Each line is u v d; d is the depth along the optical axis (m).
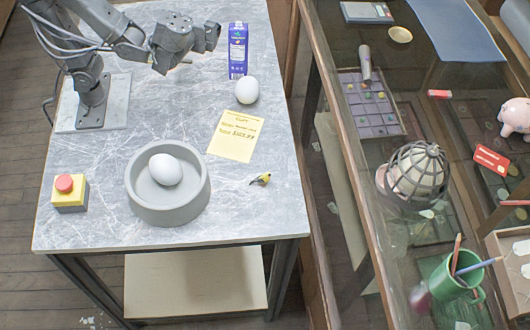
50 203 0.919
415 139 1.588
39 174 1.946
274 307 1.479
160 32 0.845
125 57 0.895
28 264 1.689
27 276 1.659
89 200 0.930
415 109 1.660
